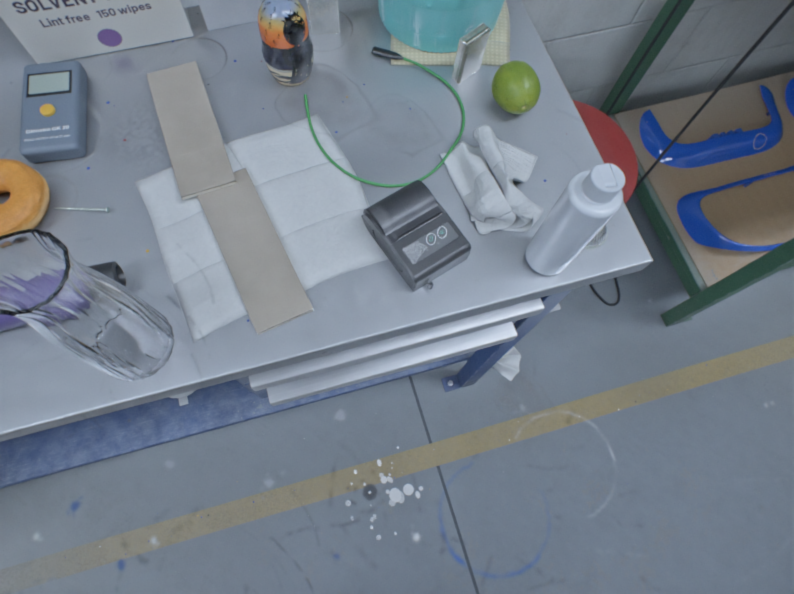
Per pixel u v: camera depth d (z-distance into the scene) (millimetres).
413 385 1457
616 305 1554
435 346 786
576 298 1558
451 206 628
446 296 589
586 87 1535
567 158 656
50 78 644
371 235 610
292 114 668
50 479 1348
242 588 1275
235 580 1280
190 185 611
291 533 1320
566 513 1353
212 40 707
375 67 698
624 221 628
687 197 1433
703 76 1656
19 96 667
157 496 1341
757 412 1456
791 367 1503
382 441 1403
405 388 1454
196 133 640
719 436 1430
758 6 1415
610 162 1112
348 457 1387
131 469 1362
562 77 1459
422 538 1324
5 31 702
